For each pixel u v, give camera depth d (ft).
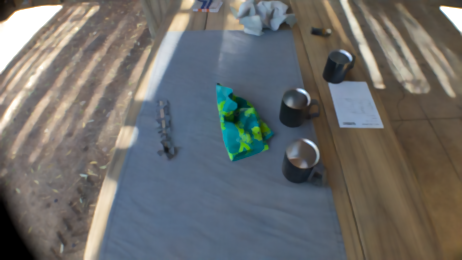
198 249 1.430
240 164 1.821
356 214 1.596
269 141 1.962
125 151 1.861
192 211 1.584
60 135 4.873
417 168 4.621
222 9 3.343
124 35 7.327
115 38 7.219
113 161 1.799
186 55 2.655
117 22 7.830
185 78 2.416
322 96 2.310
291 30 3.040
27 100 5.481
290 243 1.472
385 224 1.548
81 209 3.902
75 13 8.293
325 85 2.410
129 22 7.827
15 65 6.367
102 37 7.255
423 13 9.008
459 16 9.159
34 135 4.824
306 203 1.643
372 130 2.063
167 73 2.457
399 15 8.733
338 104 2.248
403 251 1.428
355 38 7.535
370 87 2.412
